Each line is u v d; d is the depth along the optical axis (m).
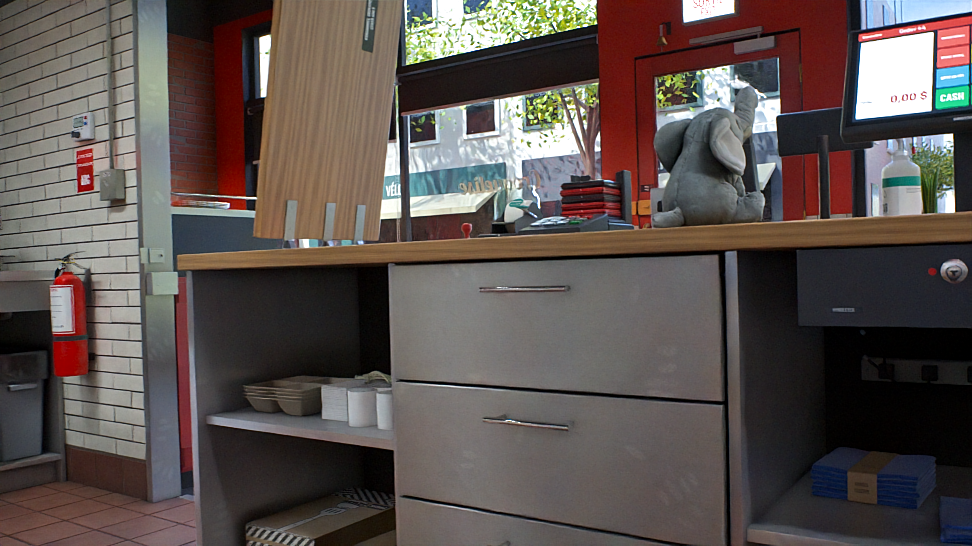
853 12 4.392
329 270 2.425
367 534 2.140
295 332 2.311
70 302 3.143
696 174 1.369
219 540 2.086
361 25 2.383
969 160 1.348
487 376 1.507
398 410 1.634
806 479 1.548
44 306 3.323
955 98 1.266
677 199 1.372
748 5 4.627
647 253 1.311
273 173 2.205
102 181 3.115
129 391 3.124
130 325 3.104
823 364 1.734
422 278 1.589
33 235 3.520
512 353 1.474
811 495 1.441
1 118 3.667
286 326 2.284
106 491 3.232
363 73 2.421
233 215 3.467
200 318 2.051
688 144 1.410
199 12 7.270
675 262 1.292
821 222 1.153
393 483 2.465
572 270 1.399
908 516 1.302
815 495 1.435
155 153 3.081
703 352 1.270
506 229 1.967
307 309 2.350
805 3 4.448
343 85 2.363
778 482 1.432
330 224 2.407
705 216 1.358
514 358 1.472
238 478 2.139
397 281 1.626
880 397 1.683
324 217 2.386
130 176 3.077
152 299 3.062
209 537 2.061
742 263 1.275
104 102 3.168
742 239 1.218
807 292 1.168
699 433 1.277
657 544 1.322
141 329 3.058
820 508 1.363
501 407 1.491
